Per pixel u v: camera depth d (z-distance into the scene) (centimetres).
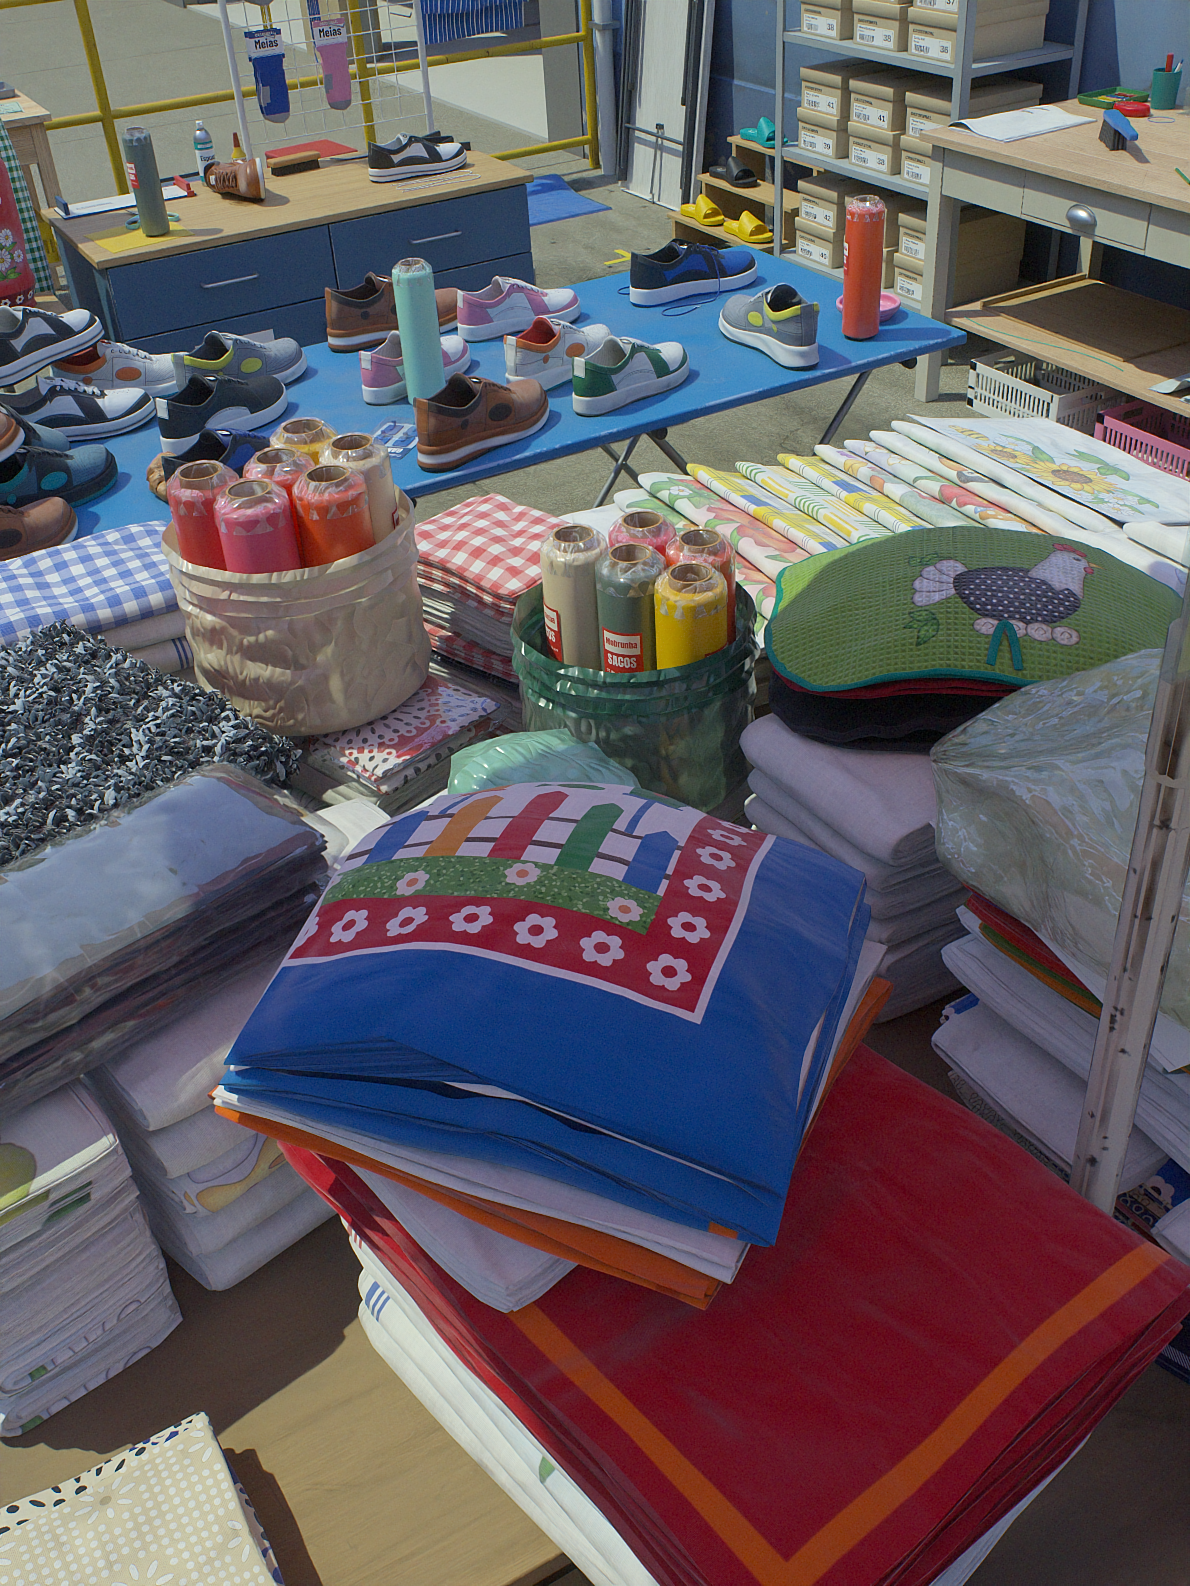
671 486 201.3
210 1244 118.5
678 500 198.4
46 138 523.4
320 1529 106.4
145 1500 101.8
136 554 174.7
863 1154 100.6
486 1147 89.0
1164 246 357.3
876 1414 85.8
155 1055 111.9
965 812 123.3
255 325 395.1
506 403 253.0
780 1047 89.9
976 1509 83.8
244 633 145.2
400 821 107.6
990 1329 89.1
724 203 590.1
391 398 274.1
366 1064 89.5
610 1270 88.2
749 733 144.2
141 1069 111.5
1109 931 110.8
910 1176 98.9
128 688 144.5
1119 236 367.7
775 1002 92.3
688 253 307.6
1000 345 486.2
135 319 379.5
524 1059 87.5
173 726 138.2
